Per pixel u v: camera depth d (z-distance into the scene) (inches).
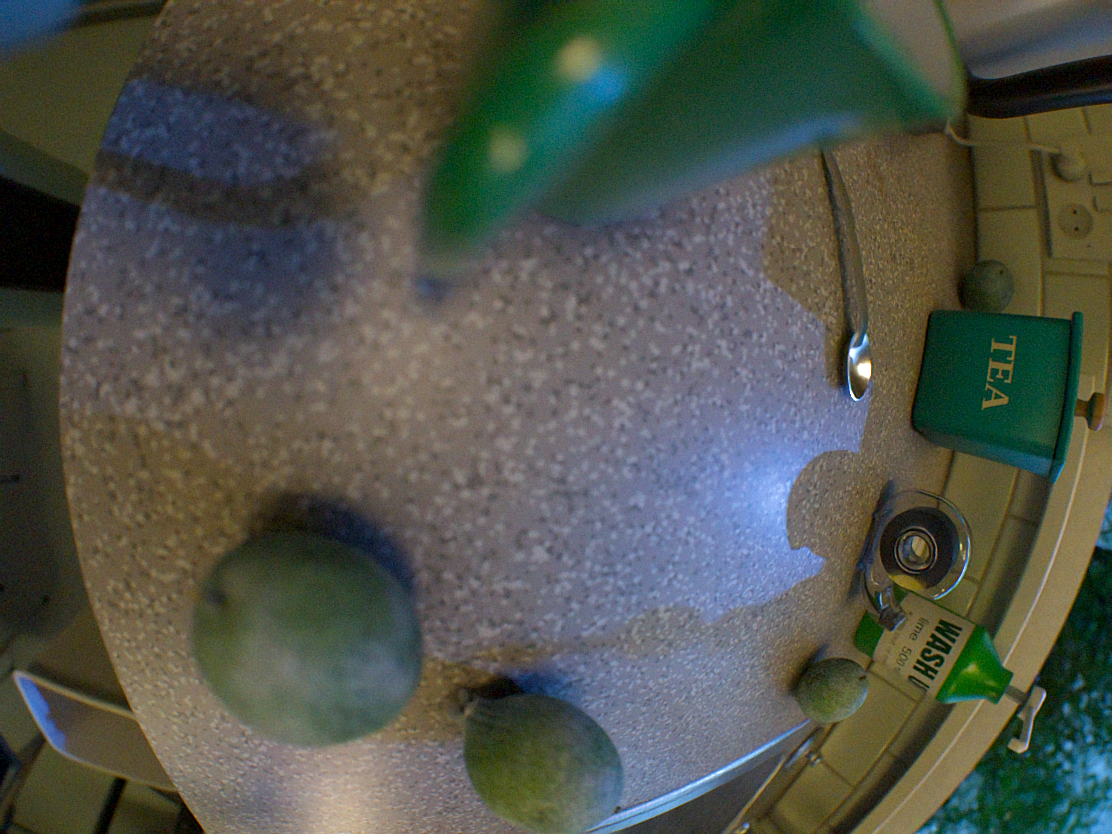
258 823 3.90
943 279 8.77
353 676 2.23
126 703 14.74
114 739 15.52
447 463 4.20
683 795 8.37
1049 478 5.98
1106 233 4.69
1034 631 7.79
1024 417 5.57
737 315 5.34
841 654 10.52
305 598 2.23
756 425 5.92
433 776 5.03
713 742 8.21
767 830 13.80
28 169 5.05
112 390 2.60
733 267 5.16
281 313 3.26
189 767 3.32
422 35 3.05
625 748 6.68
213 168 2.63
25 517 20.18
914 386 8.55
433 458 4.14
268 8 2.27
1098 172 4.24
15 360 18.02
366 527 3.99
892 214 6.88
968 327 7.18
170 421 2.95
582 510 4.97
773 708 9.19
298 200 3.08
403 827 5.07
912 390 8.52
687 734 7.49
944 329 7.87
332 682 2.10
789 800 13.62
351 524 3.92
